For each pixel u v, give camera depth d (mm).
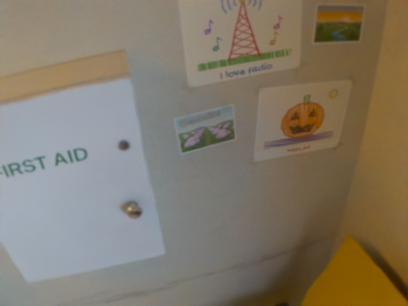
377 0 767
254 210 1065
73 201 667
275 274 1326
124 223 738
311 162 1020
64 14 600
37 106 537
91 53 661
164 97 765
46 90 546
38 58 631
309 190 1090
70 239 721
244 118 860
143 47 687
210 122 837
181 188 929
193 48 718
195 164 897
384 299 860
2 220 640
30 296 1012
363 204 1090
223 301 1333
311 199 1120
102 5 613
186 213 988
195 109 806
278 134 919
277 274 1331
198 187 945
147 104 763
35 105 535
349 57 843
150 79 731
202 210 999
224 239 1104
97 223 717
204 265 1154
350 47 827
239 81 796
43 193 635
